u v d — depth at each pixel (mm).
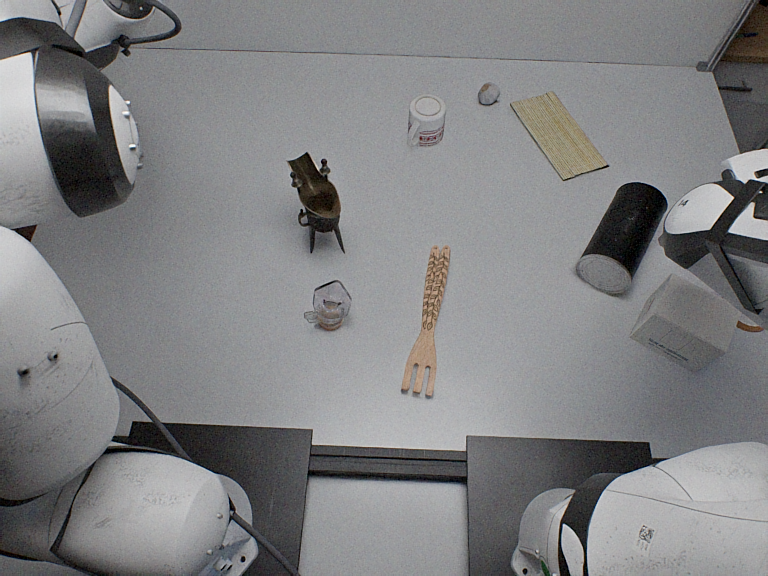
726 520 371
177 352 960
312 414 910
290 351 962
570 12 1200
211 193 1123
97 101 329
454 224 1091
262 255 1054
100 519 436
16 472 355
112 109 340
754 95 1464
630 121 1226
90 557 437
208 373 942
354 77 1285
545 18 1216
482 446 843
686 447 889
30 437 341
